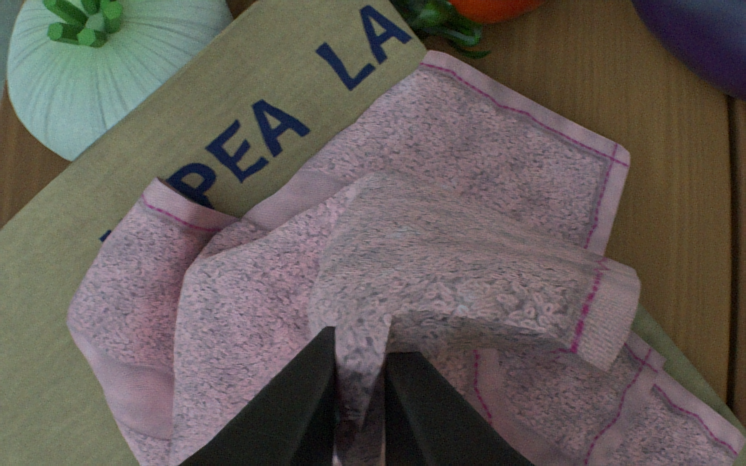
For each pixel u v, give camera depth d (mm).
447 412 97
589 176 277
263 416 96
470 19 271
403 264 123
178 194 234
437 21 262
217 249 242
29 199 287
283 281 222
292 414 96
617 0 296
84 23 239
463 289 112
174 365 234
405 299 110
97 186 246
